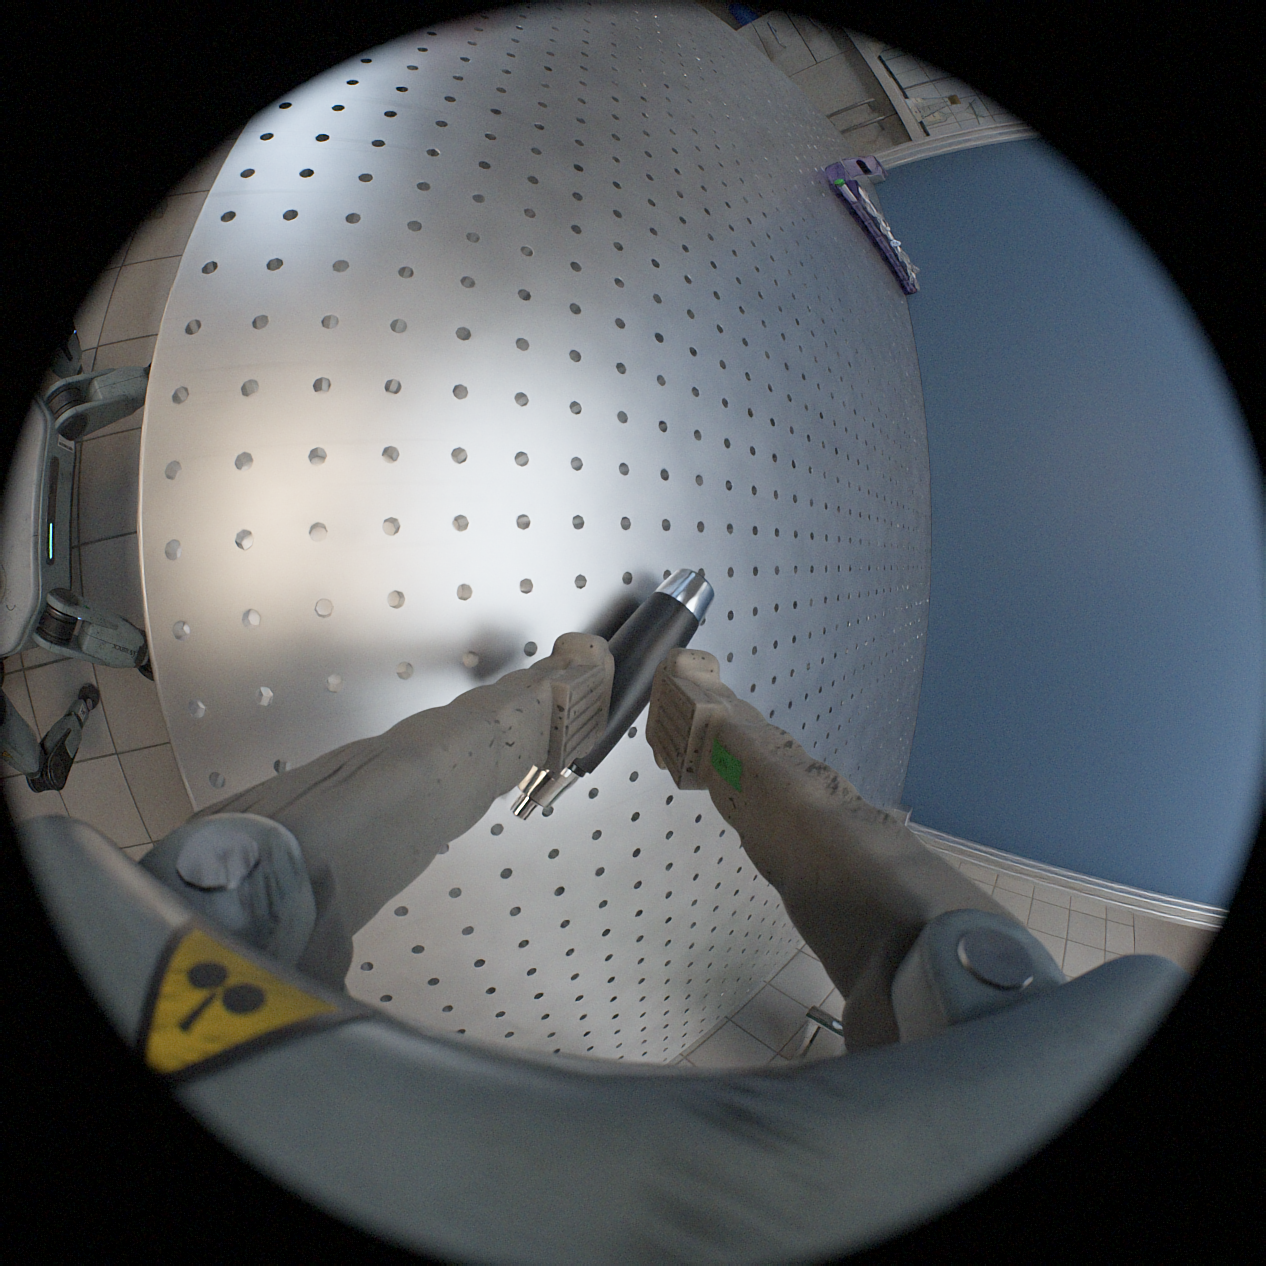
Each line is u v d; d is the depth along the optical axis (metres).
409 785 0.056
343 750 0.057
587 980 0.219
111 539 0.391
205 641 0.094
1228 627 0.206
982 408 0.452
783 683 0.303
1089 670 0.393
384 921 0.140
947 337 0.457
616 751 0.209
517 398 0.157
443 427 0.135
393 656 0.137
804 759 0.083
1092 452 0.340
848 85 0.417
